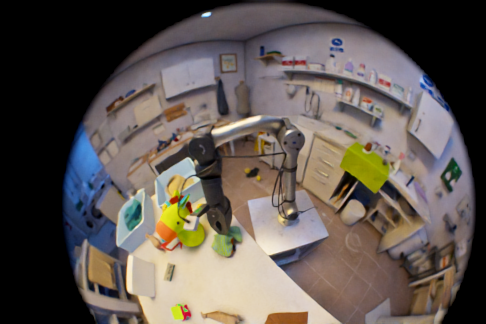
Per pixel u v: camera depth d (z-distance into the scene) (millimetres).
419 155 540
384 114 663
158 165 1704
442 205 393
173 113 1294
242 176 1934
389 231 1156
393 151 830
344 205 1615
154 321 222
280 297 374
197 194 603
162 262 412
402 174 749
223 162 2192
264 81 1457
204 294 363
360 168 876
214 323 296
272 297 374
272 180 1879
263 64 1117
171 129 1482
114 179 983
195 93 1302
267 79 1390
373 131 910
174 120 1409
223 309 336
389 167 775
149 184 1429
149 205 551
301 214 679
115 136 631
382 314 649
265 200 735
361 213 1233
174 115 1335
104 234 1051
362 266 1091
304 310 339
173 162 1935
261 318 325
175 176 617
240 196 1687
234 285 397
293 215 537
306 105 1356
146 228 440
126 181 1251
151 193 1541
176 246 469
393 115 577
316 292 985
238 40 718
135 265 269
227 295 371
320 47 485
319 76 881
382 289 863
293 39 521
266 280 413
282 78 1227
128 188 1349
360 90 681
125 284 711
